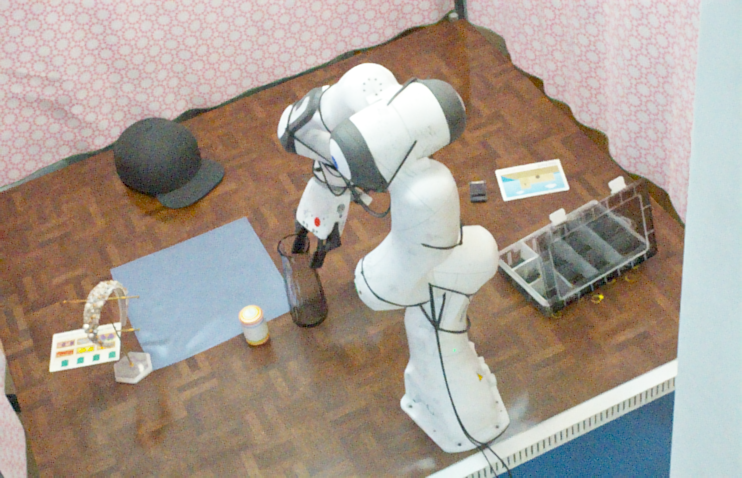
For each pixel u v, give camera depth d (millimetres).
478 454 2137
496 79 2947
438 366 2125
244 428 2255
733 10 768
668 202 3544
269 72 3051
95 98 2887
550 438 2158
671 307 2321
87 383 2399
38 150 2912
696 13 2133
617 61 2470
